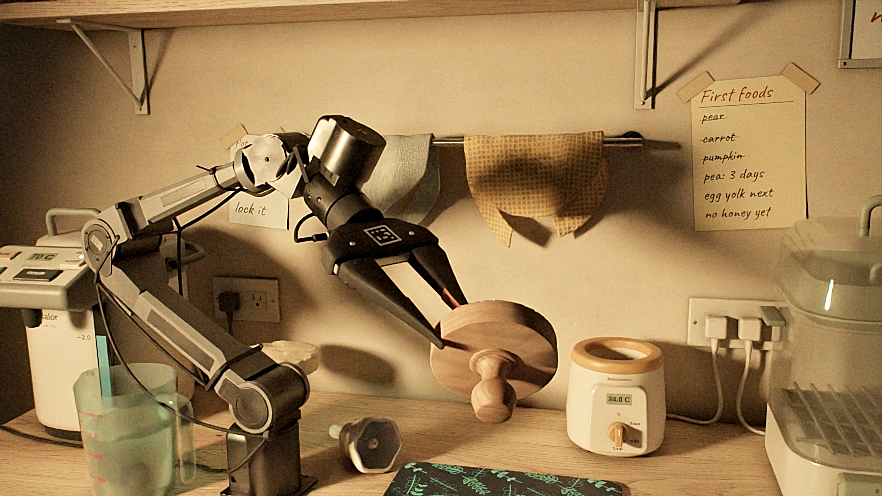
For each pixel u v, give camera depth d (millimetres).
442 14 1117
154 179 1311
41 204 1373
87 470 1025
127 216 941
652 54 1082
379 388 1283
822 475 850
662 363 1034
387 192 1125
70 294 963
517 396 754
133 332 1085
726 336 1106
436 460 1039
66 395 1092
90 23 1144
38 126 1345
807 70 1046
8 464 1046
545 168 1085
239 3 1007
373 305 1258
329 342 1289
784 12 1039
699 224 1113
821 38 1035
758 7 1046
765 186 1083
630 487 960
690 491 948
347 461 1040
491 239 1192
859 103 1038
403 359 1263
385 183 1135
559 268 1175
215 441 1107
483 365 711
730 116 1077
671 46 1080
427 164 1119
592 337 1182
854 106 1040
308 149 839
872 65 1014
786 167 1073
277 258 1283
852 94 1038
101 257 959
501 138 1097
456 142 1118
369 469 989
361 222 808
